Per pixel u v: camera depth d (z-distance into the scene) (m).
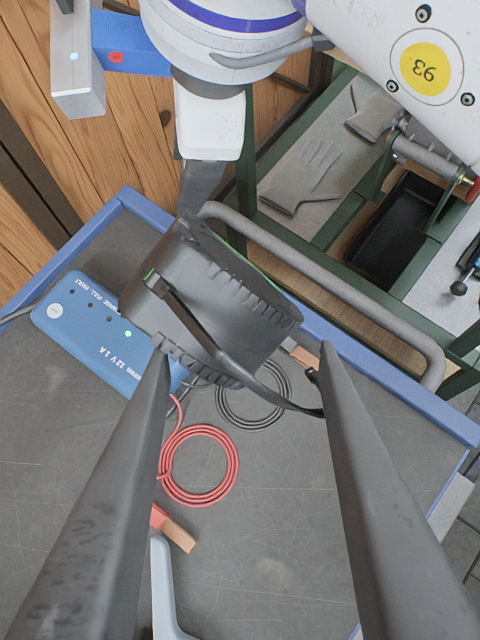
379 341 1.249
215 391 0.499
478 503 1.283
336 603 0.431
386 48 0.181
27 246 1.048
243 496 0.465
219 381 0.189
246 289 0.173
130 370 0.466
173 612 0.413
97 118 0.995
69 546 0.120
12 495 0.475
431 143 0.873
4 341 0.531
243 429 0.484
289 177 1.080
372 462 0.139
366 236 1.328
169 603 0.408
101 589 0.112
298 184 1.077
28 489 0.476
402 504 0.127
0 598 0.444
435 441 0.474
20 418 0.501
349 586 0.435
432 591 0.110
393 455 0.472
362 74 1.193
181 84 0.315
